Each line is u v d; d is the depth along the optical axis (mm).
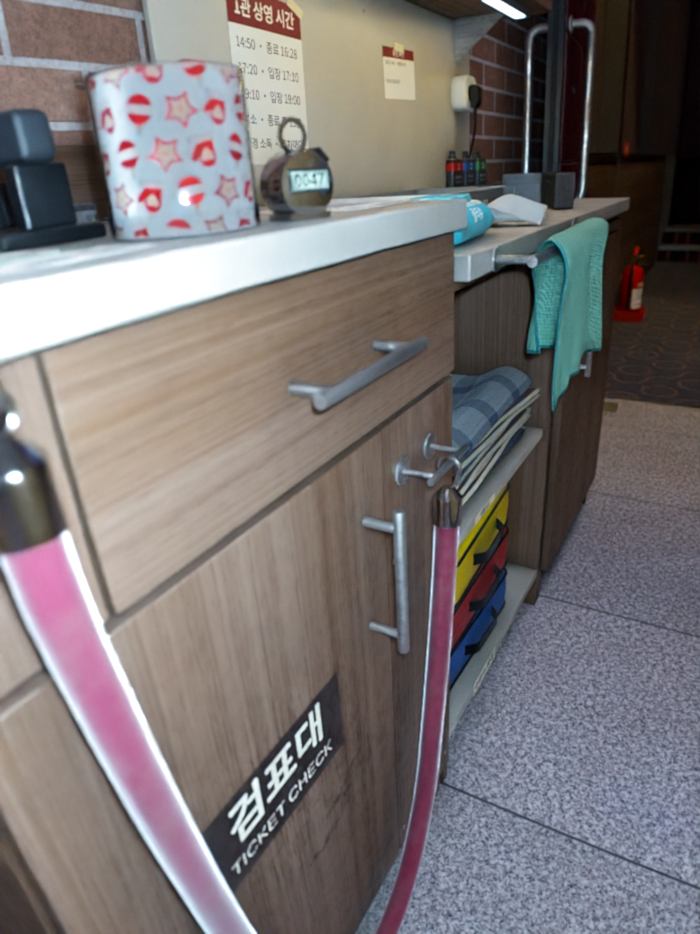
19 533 241
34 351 291
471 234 787
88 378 312
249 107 959
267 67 976
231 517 430
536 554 1464
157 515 370
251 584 463
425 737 778
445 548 693
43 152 425
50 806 334
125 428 338
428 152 1507
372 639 671
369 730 708
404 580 606
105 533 338
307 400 485
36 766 322
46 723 324
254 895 546
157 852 362
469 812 1042
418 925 882
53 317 276
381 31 1237
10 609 298
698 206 6609
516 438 1253
